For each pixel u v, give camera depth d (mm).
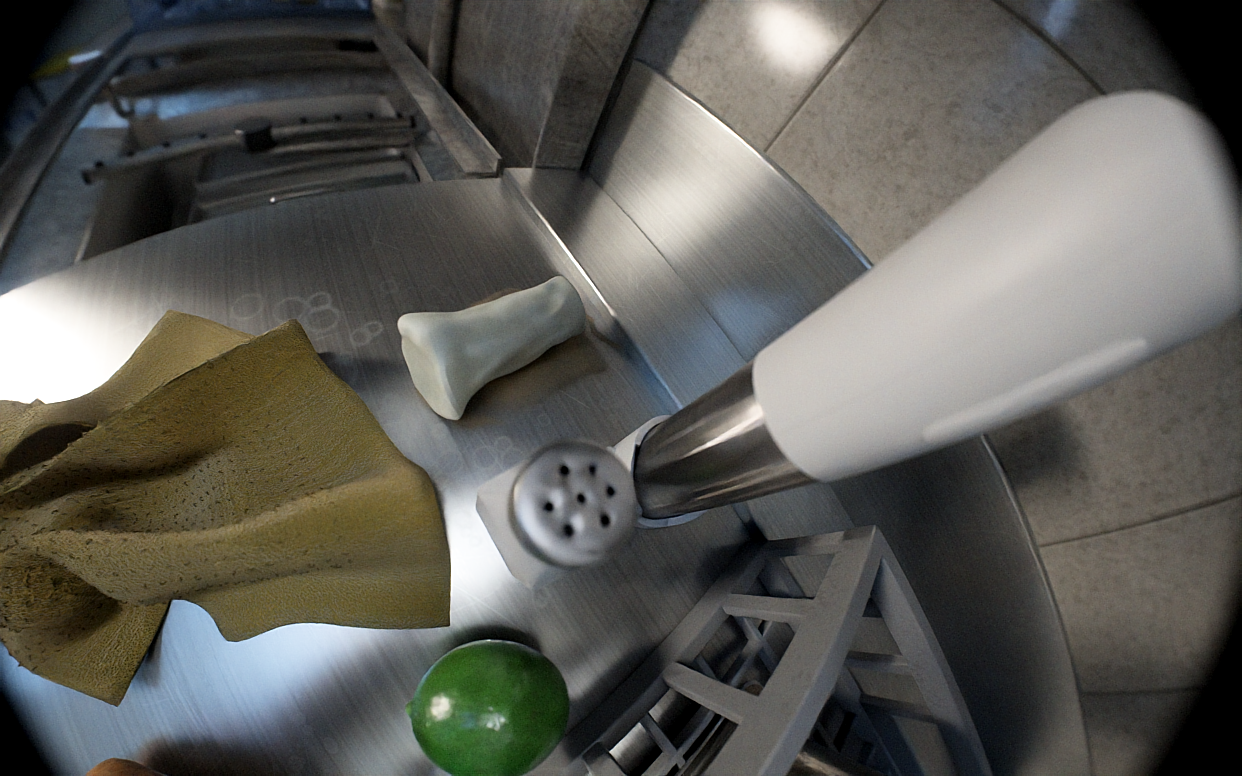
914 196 155
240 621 90
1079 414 113
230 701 74
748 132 218
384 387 167
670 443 140
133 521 75
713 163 240
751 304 270
